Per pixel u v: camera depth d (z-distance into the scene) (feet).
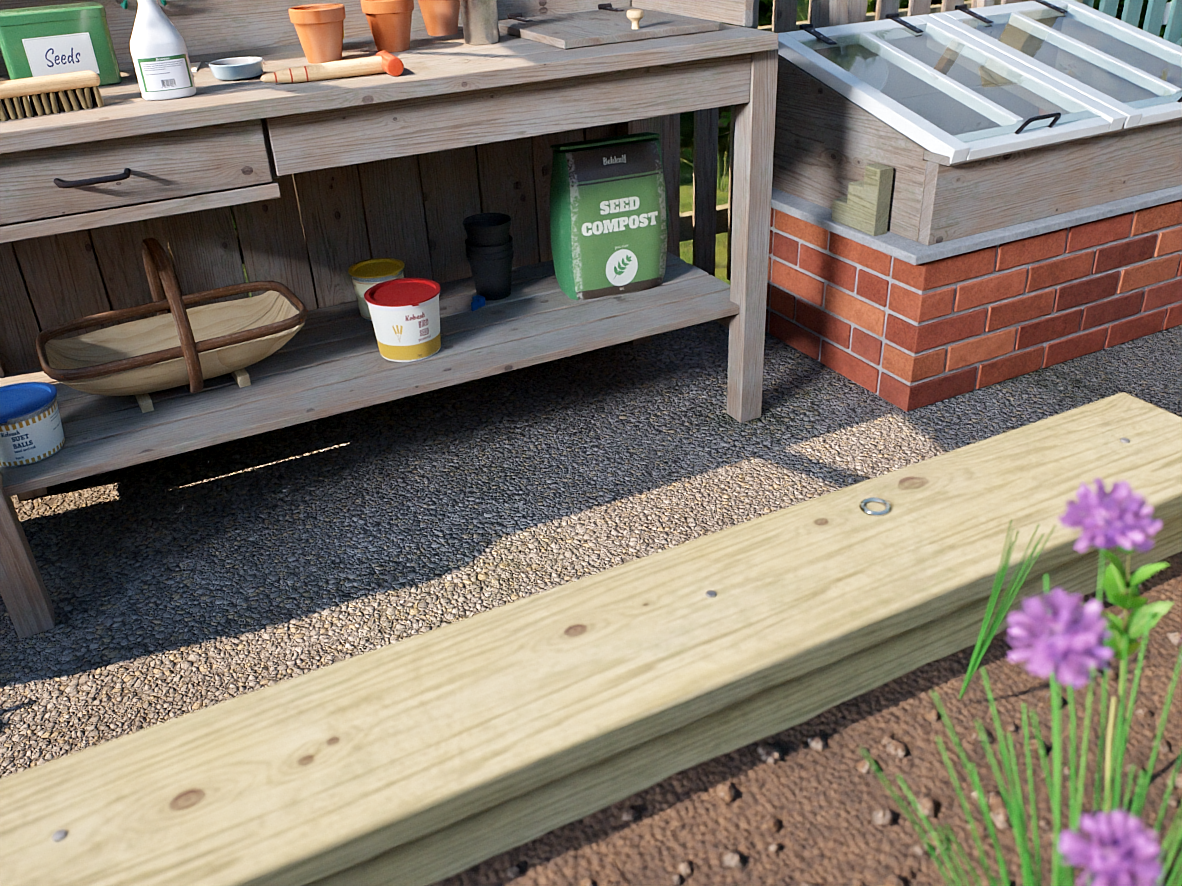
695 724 2.144
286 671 5.518
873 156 7.455
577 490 7.006
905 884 1.910
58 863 1.740
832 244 8.038
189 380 6.121
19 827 1.811
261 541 6.629
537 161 8.157
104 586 6.272
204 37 6.597
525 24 6.793
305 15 5.856
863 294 7.856
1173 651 2.442
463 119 5.753
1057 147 7.370
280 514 6.904
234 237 7.332
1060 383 8.090
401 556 6.412
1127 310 8.494
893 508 2.577
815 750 2.234
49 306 6.966
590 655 2.143
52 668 5.624
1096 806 1.493
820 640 2.160
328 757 1.925
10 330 6.907
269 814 1.812
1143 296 8.546
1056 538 2.435
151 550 6.594
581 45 6.129
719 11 6.831
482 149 7.889
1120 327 8.552
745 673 2.087
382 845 1.816
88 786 1.888
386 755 1.922
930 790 2.116
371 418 8.085
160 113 4.938
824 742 2.246
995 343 7.894
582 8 7.670
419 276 8.103
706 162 9.204
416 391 6.417
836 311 8.212
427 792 1.840
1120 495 1.365
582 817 2.104
